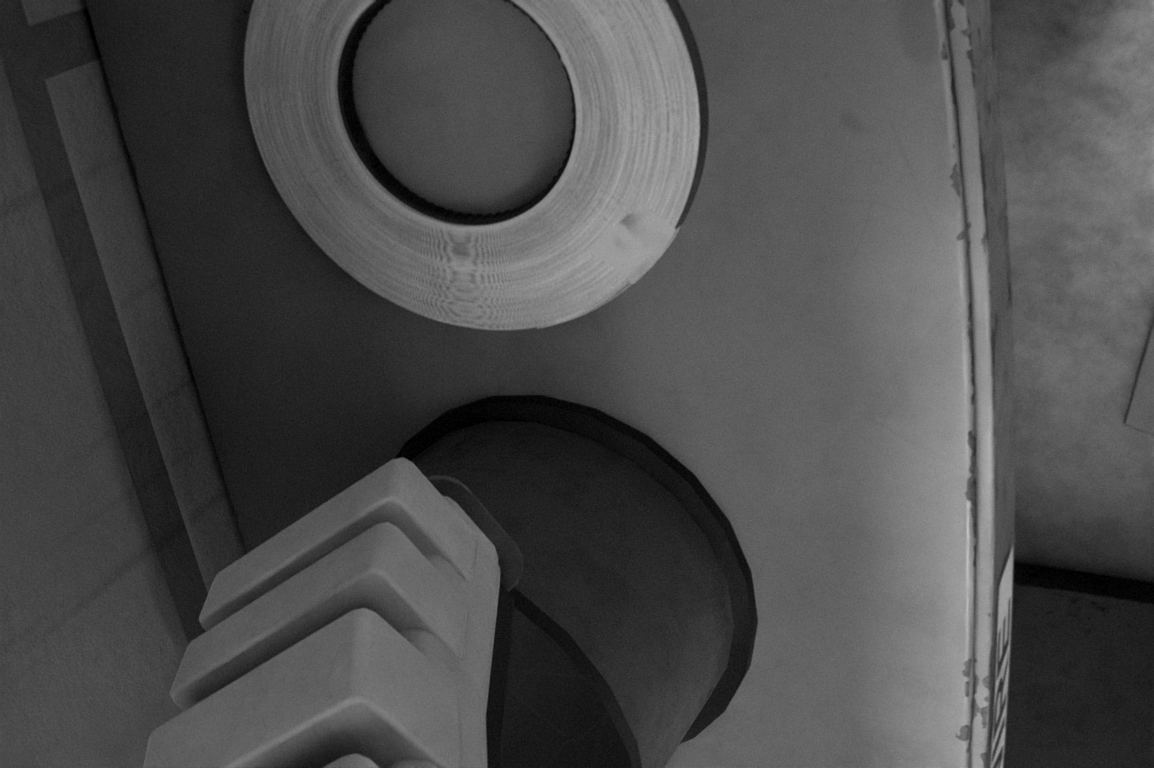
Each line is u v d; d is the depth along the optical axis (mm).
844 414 260
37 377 305
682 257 256
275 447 347
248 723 98
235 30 271
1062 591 1214
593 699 248
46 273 300
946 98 207
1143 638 1129
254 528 369
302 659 98
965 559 265
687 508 289
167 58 284
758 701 317
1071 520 1227
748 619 299
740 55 222
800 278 246
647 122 235
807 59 216
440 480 121
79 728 339
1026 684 1113
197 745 102
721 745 331
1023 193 1053
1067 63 954
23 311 297
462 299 283
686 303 263
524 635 247
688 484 285
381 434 326
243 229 307
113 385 330
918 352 242
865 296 241
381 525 106
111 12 283
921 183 220
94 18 286
